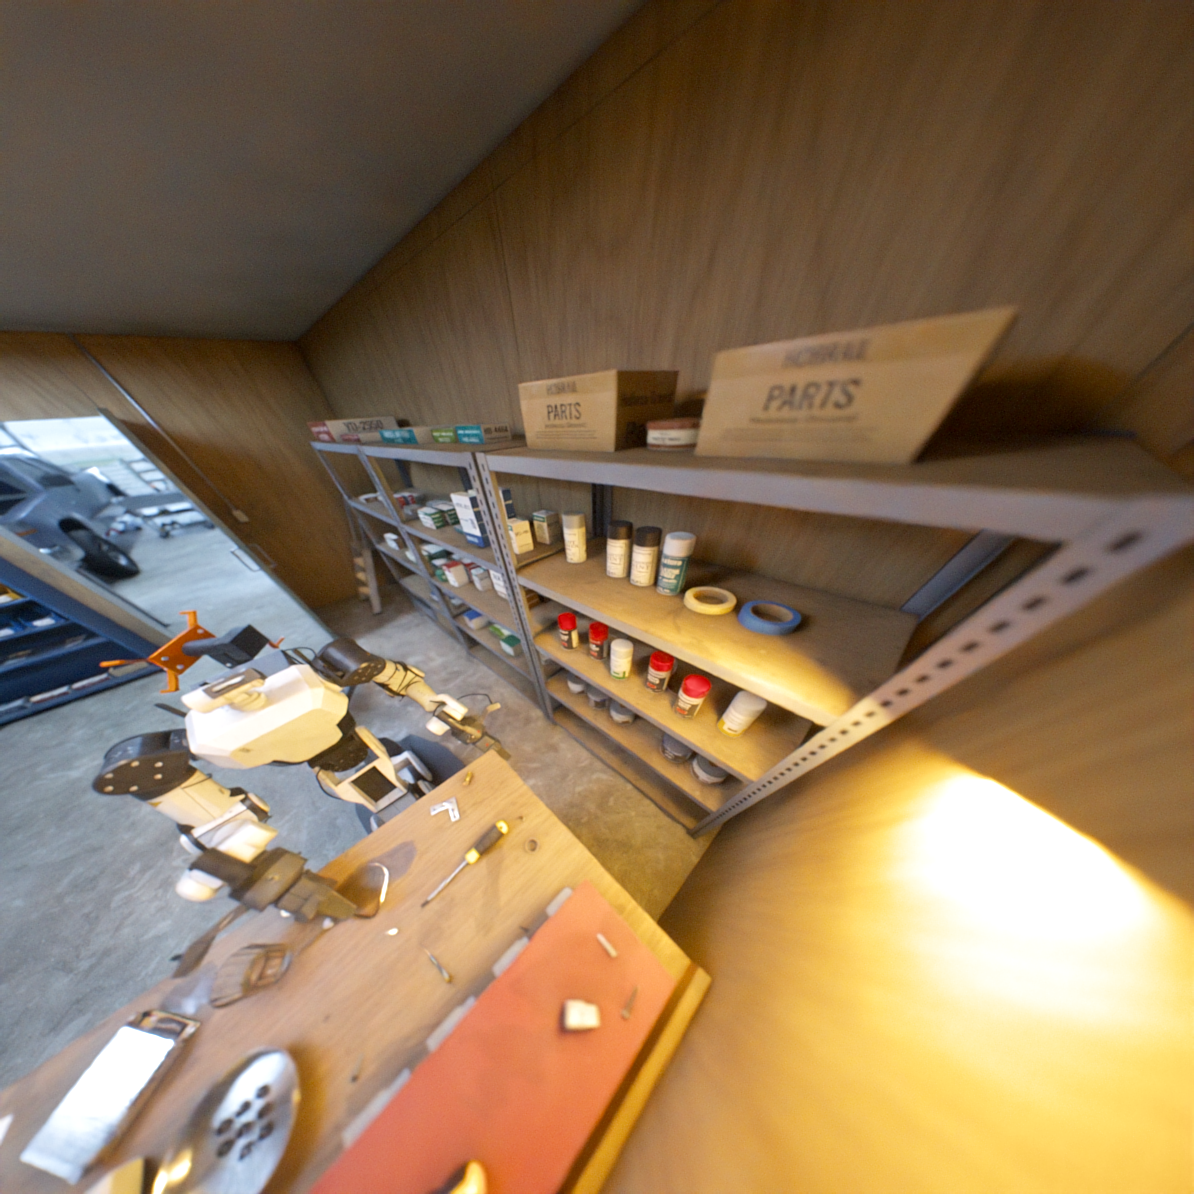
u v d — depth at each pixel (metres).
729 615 0.728
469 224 0.861
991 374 0.461
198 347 1.963
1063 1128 0.132
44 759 1.879
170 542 5.567
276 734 0.729
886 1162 0.171
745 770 0.775
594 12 0.482
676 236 0.600
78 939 1.186
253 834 0.592
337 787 0.942
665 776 1.127
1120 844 0.181
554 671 1.610
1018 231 0.391
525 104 0.619
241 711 0.721
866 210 0.452
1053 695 0.300
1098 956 0.158
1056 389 0.434
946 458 0.365
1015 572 0.558
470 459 0.764
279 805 1.559
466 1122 0.358
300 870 0.590
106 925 1.215
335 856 1.359
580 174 0.642
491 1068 0.386
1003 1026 0.169
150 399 1.951
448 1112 0.364
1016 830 0.238
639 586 0.869
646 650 1.170
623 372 0.522
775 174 0.485
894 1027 0.215
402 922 0.600
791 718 0.889
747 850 0.789
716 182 0.529
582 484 1.145
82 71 0.507
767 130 0.468
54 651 2.104
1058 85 0.335
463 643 2.324
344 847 1.386
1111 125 0.330
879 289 0.483
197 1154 0.414
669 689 1.002
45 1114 0.452
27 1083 0.475
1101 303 0.383
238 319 1.683
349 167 0.739
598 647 1.082
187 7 0.441
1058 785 0.235
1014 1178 0.134
